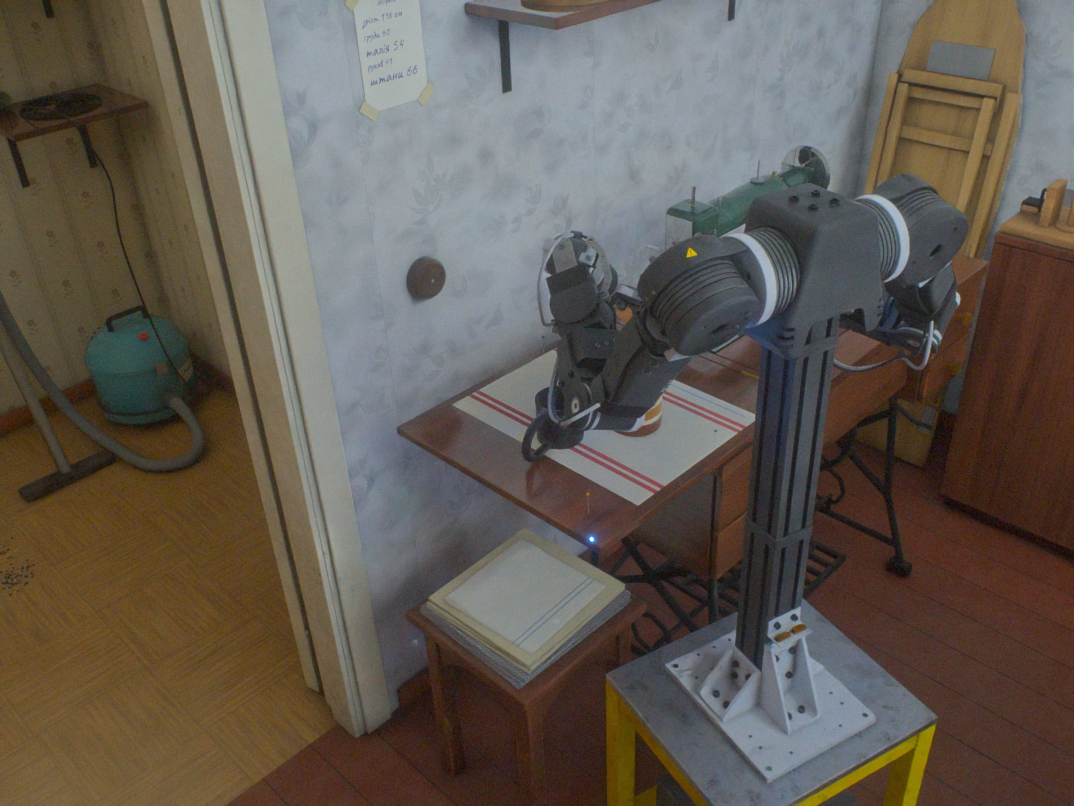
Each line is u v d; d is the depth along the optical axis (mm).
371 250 1623
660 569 2234
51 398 2928
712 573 1657
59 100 2693
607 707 1583
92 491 2791
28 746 2065
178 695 2162
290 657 2240
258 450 1806
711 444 1548
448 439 1590
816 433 1244
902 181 1169
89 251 3058
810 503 1303
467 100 1654
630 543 1971
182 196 2875
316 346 1598
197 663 2237
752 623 1417
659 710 1484
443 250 1736
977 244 2430
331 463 1711
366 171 1560
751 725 1442
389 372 1747
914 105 2465
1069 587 2318
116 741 2066
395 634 2015
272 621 2336
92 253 3067
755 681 1439
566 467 1514
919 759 1490
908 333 1347
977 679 2105
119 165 3030
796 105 2382
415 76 1560
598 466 1513
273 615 2353
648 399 1173
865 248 1091
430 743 2028
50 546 2599
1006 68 2296
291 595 1998
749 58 2178
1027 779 1900
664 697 1504
